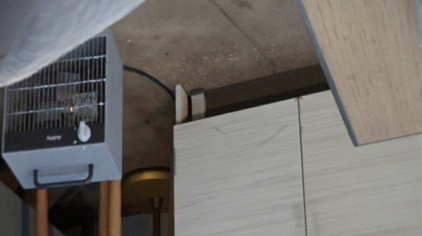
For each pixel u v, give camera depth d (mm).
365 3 470
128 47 2063
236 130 2089
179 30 2015
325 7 471
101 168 1937
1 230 2186
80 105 1886
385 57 512
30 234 2318
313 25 484
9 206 2237
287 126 2048
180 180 2100
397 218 1899
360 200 1938
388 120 572
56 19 72
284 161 2025
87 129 1848
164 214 2780
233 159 2070
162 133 2397
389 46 503
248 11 1965
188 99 2246
